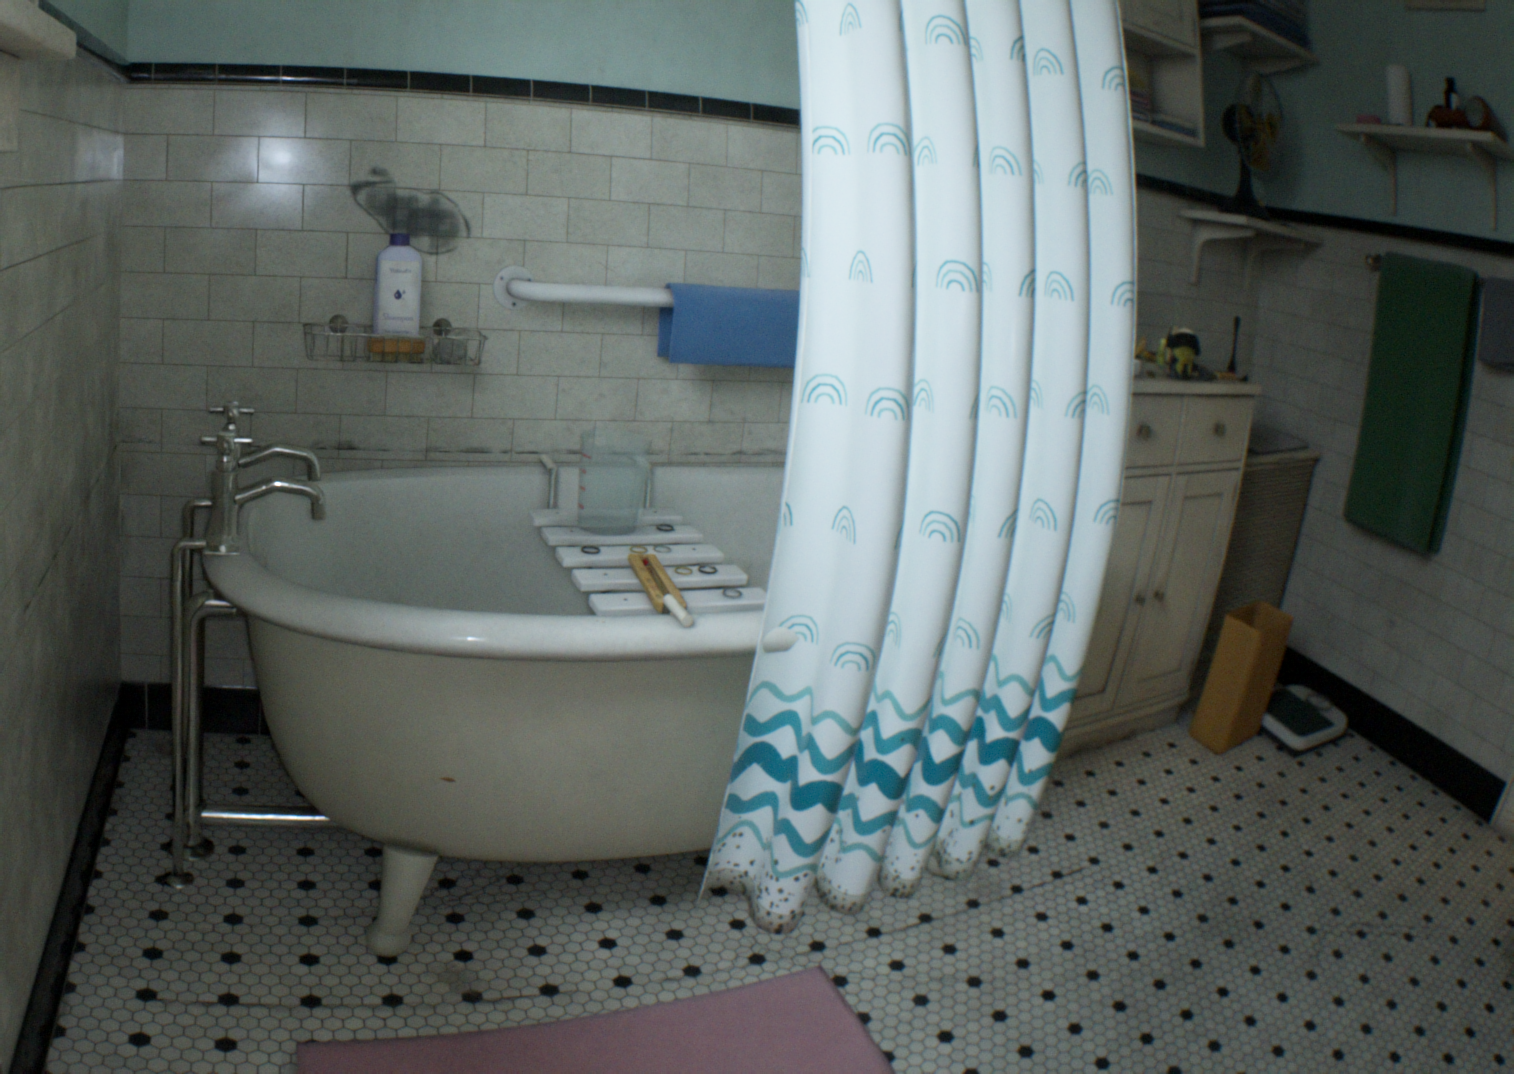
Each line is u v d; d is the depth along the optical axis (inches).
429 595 72.03
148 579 77.83
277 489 55.62
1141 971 35.21
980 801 42.75
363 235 73.68
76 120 54.97
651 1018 44.40
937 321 41.27
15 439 43.99
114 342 72.55
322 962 52.18
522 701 48.54
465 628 46.58
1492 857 20.86
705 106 71.07
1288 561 62.01
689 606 53.18
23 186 43.79
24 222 44.33
